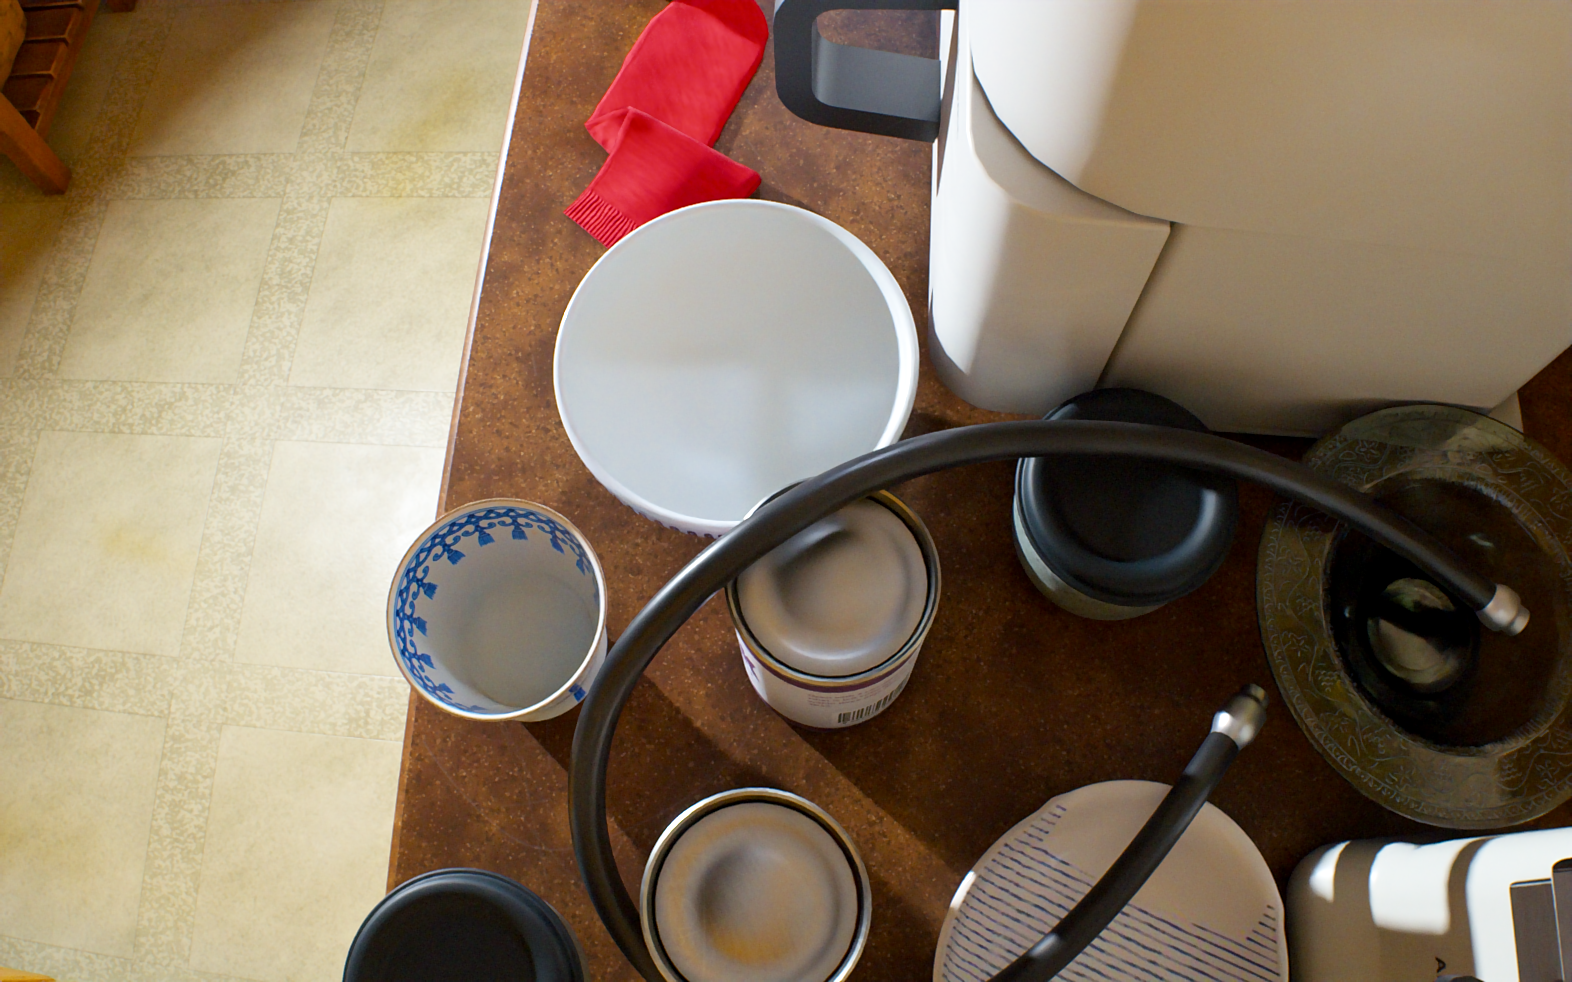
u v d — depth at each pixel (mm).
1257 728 461
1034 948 423
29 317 1620
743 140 612
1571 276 384
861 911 381
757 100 620
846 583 420
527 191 602
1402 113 315
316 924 1332
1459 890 383
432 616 470
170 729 1411
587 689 492
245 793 1385
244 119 1734
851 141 611
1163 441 445
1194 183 359
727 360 553
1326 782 497
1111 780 499
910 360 506
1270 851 487
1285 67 304
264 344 1597
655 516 484
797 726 508
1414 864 423
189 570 1484
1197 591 527
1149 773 500
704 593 405
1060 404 480
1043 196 386
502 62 1759
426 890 408
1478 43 288
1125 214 384
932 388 562
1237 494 466
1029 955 422
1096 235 390
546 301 580
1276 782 497
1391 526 458
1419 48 292
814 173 604
